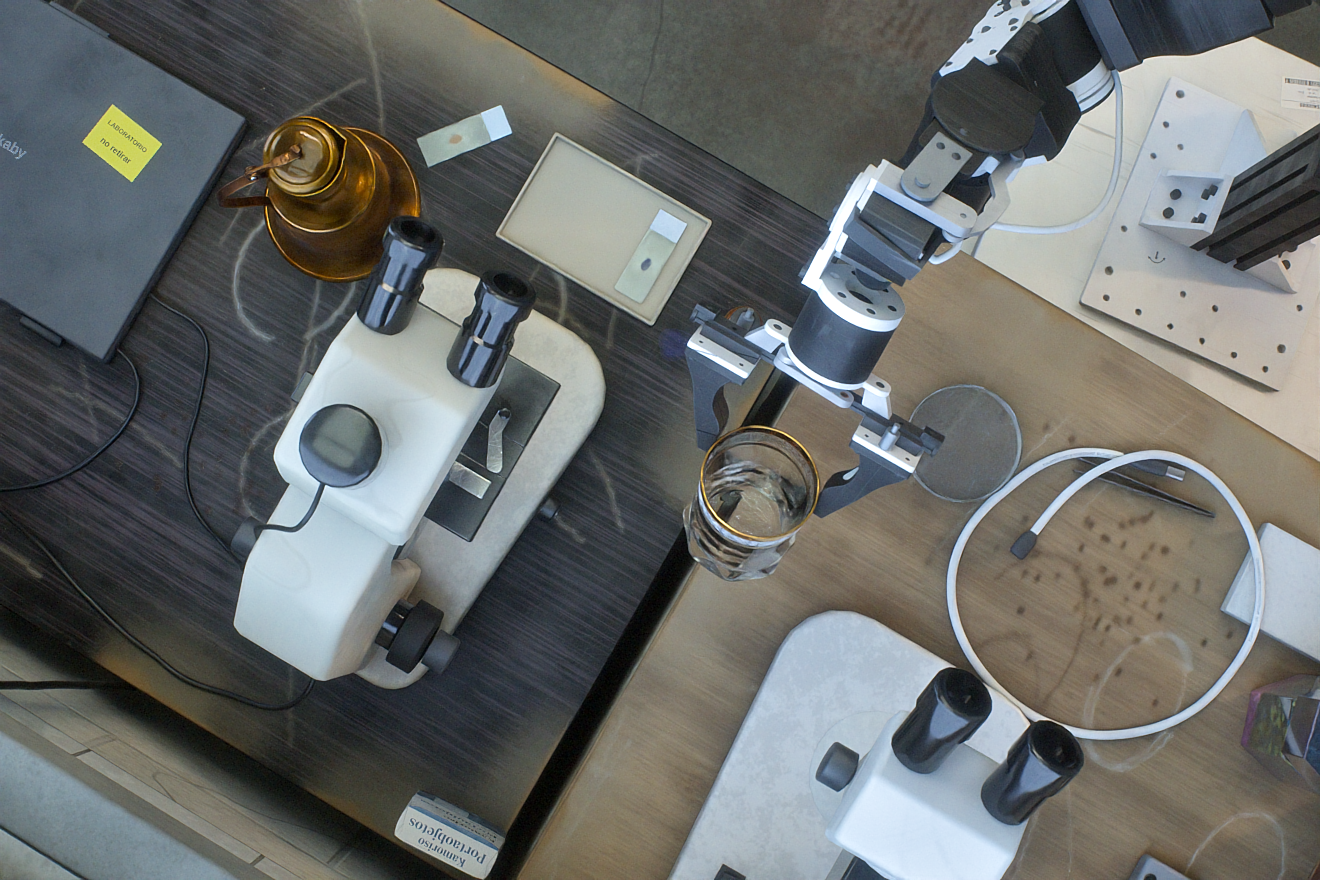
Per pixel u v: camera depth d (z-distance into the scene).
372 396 1.039
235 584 1.412
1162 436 1.319
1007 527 1.315
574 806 1.301
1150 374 1.323
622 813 1.301
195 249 1.431
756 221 1.432
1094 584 1.312
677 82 2.203
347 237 1.368
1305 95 1.720
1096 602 1.311
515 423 1.233
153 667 1.407
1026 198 1.713
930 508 1.316
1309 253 1.691
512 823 1.399
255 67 1.441
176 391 1.423
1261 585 1.289
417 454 1.039
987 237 1.710
